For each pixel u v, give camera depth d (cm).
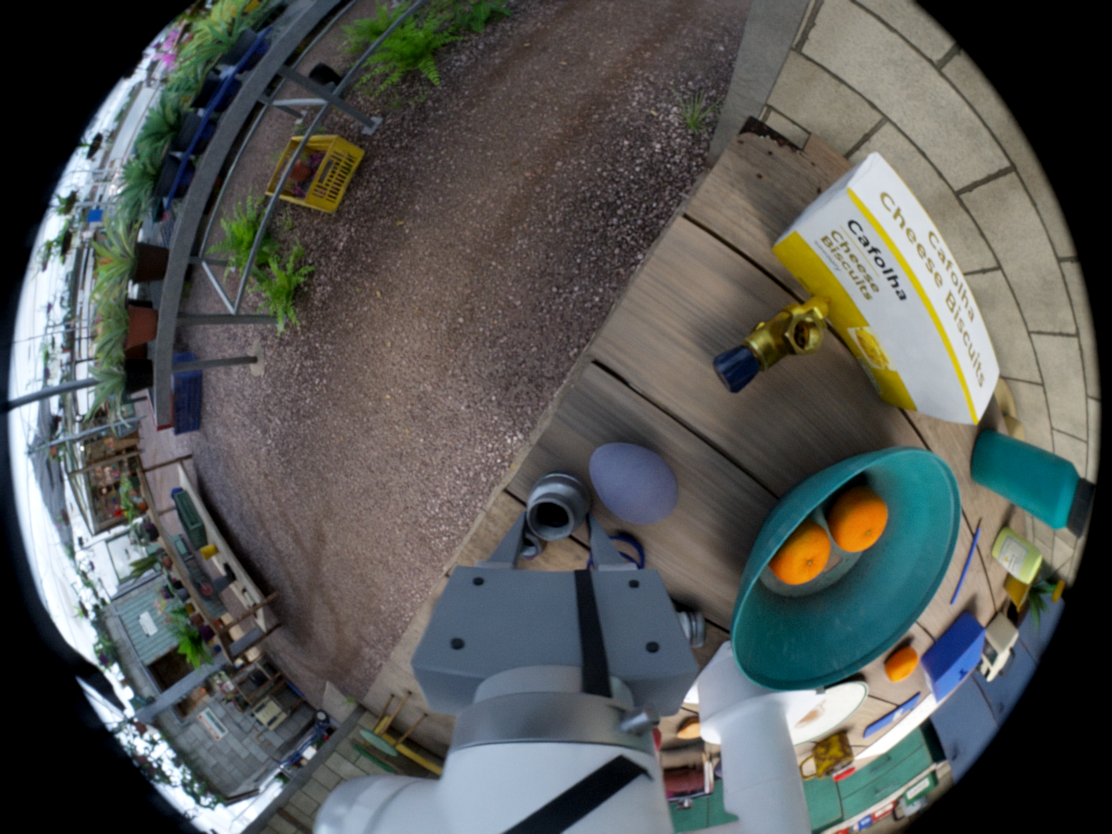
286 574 175.8
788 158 20.0
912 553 17.7
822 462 24.3
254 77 26.3
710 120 76.5
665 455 27.7
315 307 125.5
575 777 5.2
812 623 23.3
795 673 19.6
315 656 198.3
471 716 8.0
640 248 91.9
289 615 192.5
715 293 24.5
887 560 20.4
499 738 6.7
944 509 14.2
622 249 93.4
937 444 19.9
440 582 36.5
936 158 17.3
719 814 83.0
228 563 177.9
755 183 21.6
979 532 17.0
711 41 65.8
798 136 44.1
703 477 27.2
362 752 144.6
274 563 178.3
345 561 148.8
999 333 26.3
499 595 15.6
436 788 5.4
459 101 94.1
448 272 107.5
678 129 80.6
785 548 22.4
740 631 21.4
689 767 28.7
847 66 17.5
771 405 24.9
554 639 12.7
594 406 28.5
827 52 17.9
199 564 286.4
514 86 88.7
